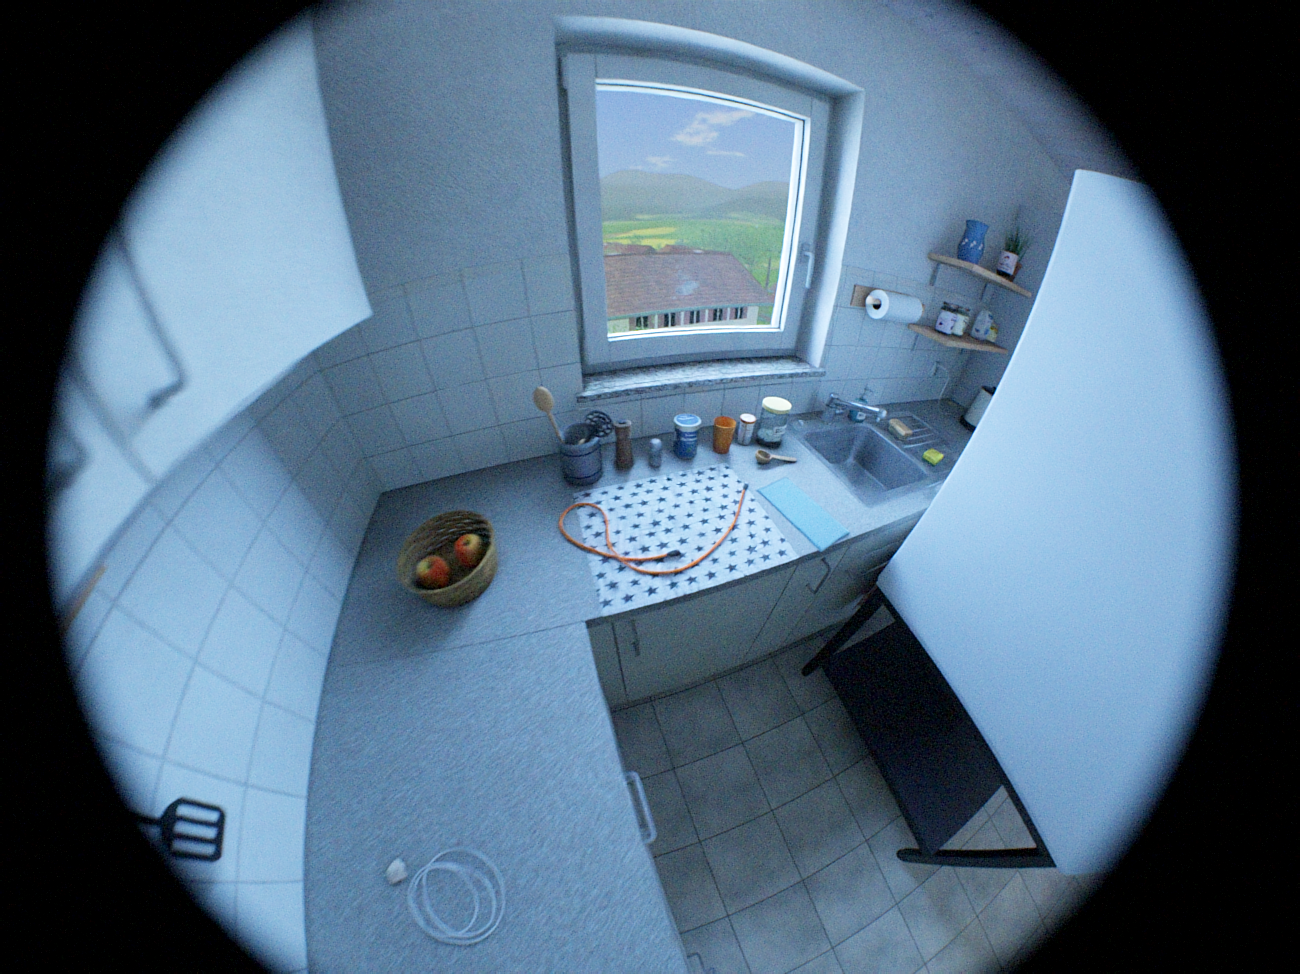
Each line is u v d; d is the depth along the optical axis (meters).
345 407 0.750
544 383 0.919
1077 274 0.242
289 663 0.433
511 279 0.707
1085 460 0.313
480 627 0.636
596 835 0.376
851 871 0.744
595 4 0.311
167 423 0.115
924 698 1.014
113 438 0.073
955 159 0.645
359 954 0.176
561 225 0.663
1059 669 0.360
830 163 0.744
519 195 0.587
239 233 0.154
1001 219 0.826
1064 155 0.501
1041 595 0.411
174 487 0.259
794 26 0.372
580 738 0.488
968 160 0.645
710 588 0.719
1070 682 0.333
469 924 0.255
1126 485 0.248
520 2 0.276
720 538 0.799
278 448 0.514
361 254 0.543
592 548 0.782
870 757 1.056
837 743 1.124
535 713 0.516
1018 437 0.431
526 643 0.615
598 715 0.518
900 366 1.265
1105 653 0.274
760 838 0.894
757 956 0.572
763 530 0.823
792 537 0.805
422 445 0.913
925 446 1.137
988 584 0.531
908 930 0.518
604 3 0.312
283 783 0.307
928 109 0.522
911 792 0.773
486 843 0.352
